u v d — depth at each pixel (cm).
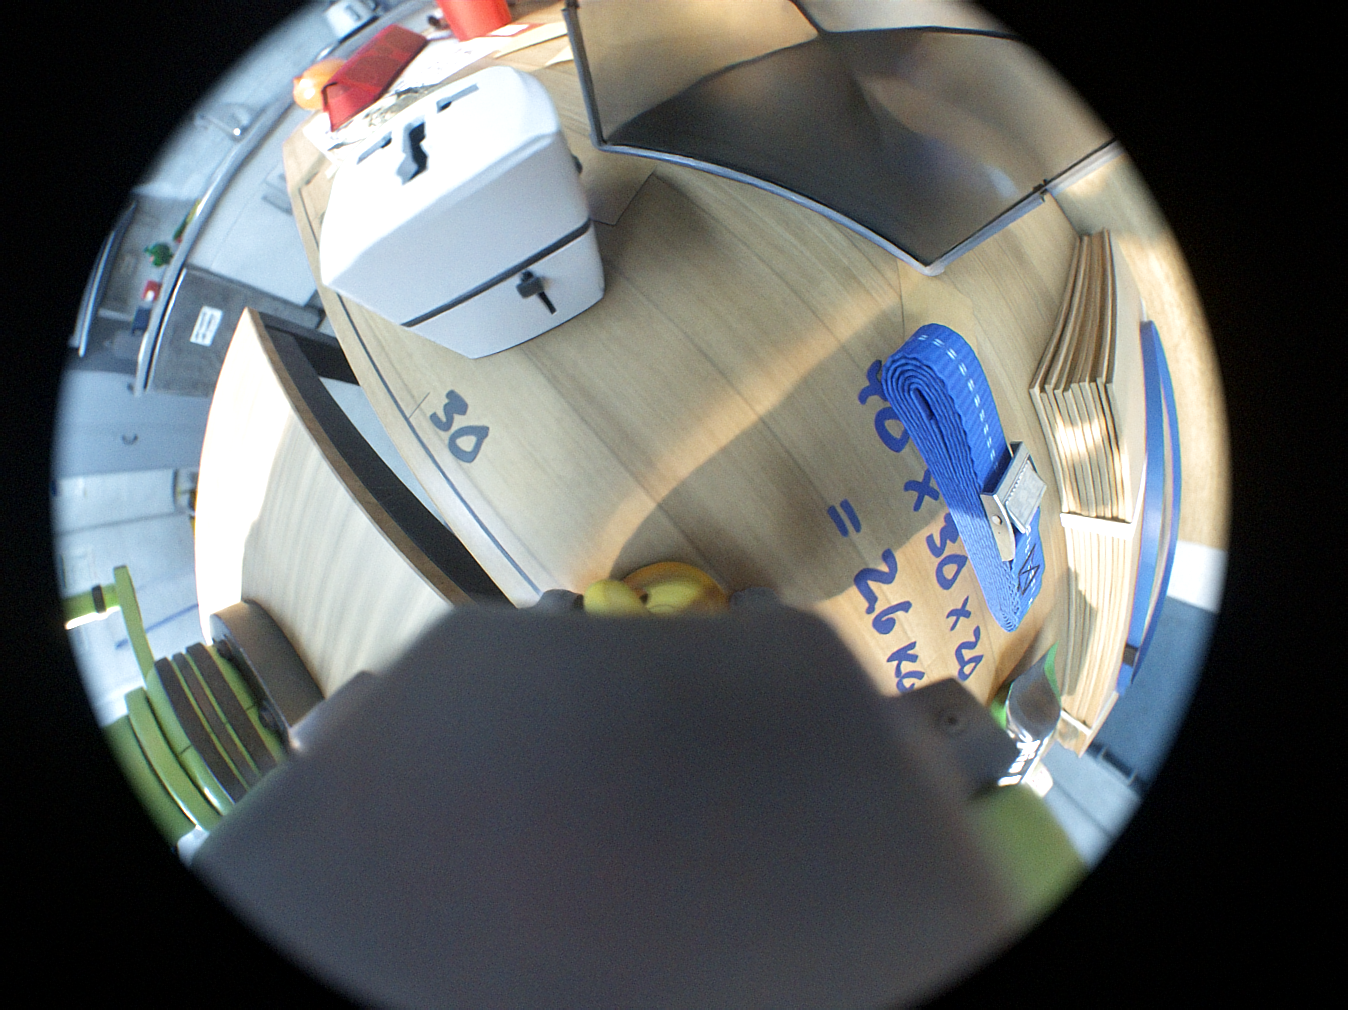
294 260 65.9
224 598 15.5
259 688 10.3
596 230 9.8
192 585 80.8
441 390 10.5
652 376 10.1
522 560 10.8
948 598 10.1
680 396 10.1
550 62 8.4
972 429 6.8
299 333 19.4
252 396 13.4
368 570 13.5
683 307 9.9
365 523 13.3
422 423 10.6
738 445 10.1
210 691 6.3
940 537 9.9
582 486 10.5
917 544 10.0
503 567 10.8
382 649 13.9
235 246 35.4
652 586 9.5
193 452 68.7
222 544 14.9
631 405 10.2
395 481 17.9
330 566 13.7
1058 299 8.0
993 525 7.3
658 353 10.1
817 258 9.5
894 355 7.9
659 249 9.8
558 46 8.5
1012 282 8.5
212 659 8.0
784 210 9.3
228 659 9.7
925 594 10.1
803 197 8.9
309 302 91.8
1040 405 8.6
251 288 55.0
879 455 9.9
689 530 10.4
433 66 8.6
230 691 7.9
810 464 10.1
